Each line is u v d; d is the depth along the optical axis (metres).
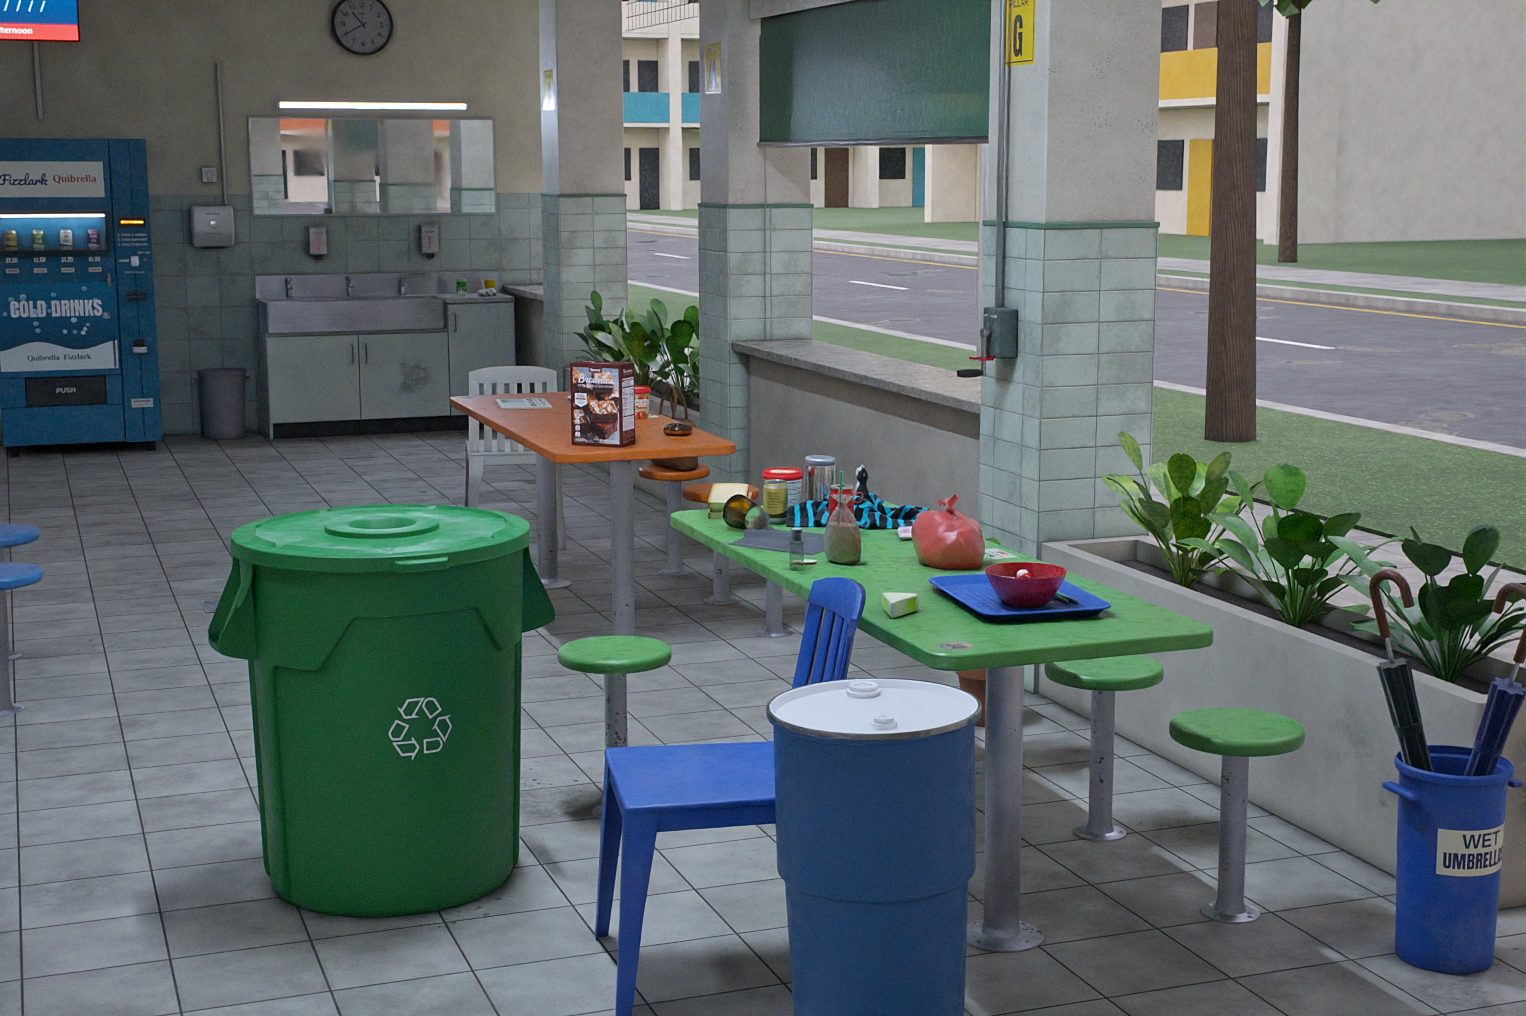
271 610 4.602
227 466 11.609
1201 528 5.968
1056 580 4.389
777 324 9.327
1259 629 5.421
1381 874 4.971
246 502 10.389
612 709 5.372
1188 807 5.479
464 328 13.002
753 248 9.230
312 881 4.705
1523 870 4.741
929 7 7.389
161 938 4.582
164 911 4.745
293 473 11.346
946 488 7.388
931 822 3.707
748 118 9.133
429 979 4.344
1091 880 4.927
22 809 5.495
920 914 3.742
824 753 3.687
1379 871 4.991
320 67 12.884
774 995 4.254
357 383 12.823
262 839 4.902
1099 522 6.618
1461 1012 4.175
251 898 4.824
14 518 9.941
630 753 4.449
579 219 11.997
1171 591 5.825
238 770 5.833
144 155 11.879
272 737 4.682
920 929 3.748
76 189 11.781
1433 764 4.503
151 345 12.057
